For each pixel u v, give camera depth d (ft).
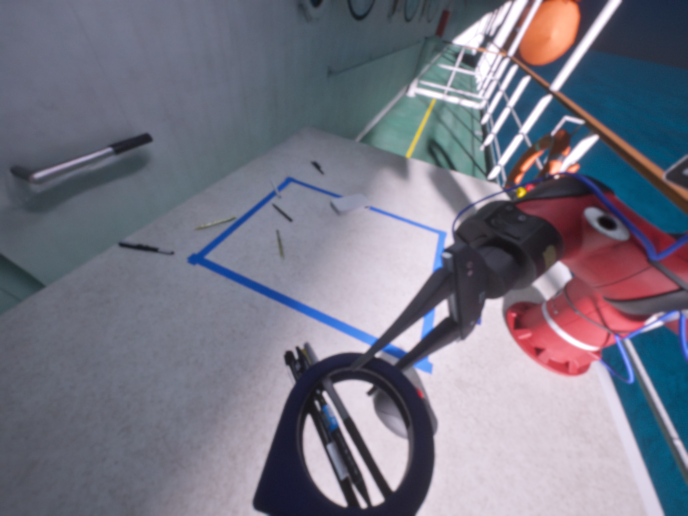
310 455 1.331
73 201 2.134
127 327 1.656
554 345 1.836
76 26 1.766
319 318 1.899
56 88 1.789
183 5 2.359
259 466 1.273
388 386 0.763
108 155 2.081
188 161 3.069
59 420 1.288
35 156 1.819
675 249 0.769
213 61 2.874
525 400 1.690
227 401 1.447
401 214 3.022
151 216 2.879
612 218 0.837
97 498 1.123
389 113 15.291
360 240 2.587
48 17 1.635
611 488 1.416
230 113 3.411
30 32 1.590
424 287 0.760
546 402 1.700
